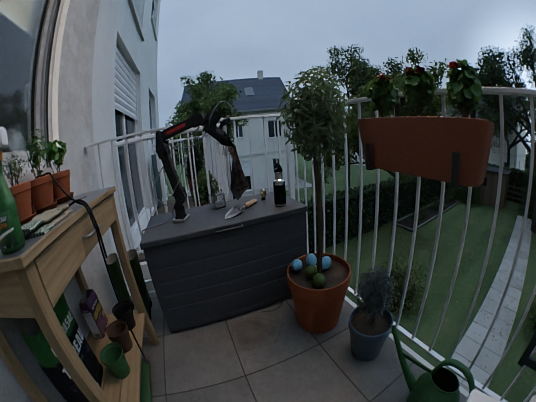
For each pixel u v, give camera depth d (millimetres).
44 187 437
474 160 385
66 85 719
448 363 452
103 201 668
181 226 1095
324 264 1114
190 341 1016
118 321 699
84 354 438
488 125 343
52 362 263
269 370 862
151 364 823
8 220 165
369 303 779
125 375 532
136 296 876
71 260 370
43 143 430
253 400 710
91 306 664
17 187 282
